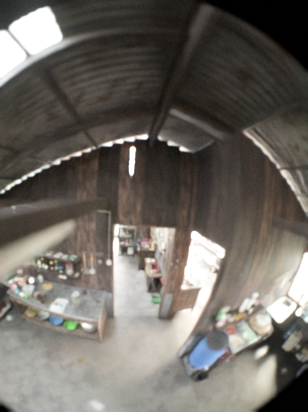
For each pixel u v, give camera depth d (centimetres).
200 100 73.6
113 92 73.5
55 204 50.7
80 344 148.4
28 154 101.0
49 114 73.7
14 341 96.1
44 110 66.0
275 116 35.5
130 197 188.1
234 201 94.5
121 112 97.3
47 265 203.1
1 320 121.7
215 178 123.6
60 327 164.4
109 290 213.0
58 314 144.3
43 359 92.0
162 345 159.9
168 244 276.6
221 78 40.8
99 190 185.7
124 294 309.7
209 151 130.0
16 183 178.6
